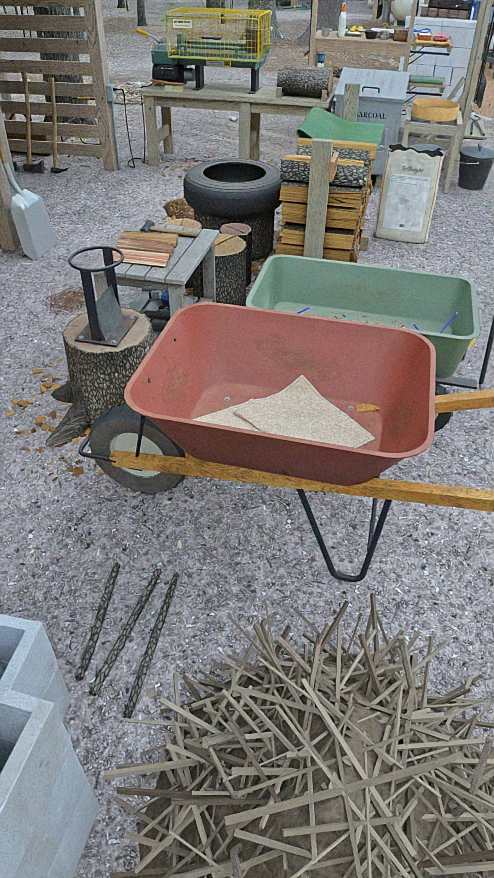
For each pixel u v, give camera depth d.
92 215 4.387
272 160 5.333
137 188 4.812
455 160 4.802
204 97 4.756
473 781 1.248
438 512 2.268
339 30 5.334
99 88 4.712
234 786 1.337
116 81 7.865
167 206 4.475
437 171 3.762
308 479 1.817
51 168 5.044
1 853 1.008
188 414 2.027
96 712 1.693
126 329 2.444
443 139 5.655
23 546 2.130
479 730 1.661
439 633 1.889
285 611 1.946
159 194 4.713
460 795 1.246
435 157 3.707
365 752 1.254
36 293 3.504
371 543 1.908
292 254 3.003
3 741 1.270
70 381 2.691
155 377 1.874
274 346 2.107
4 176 3.687
